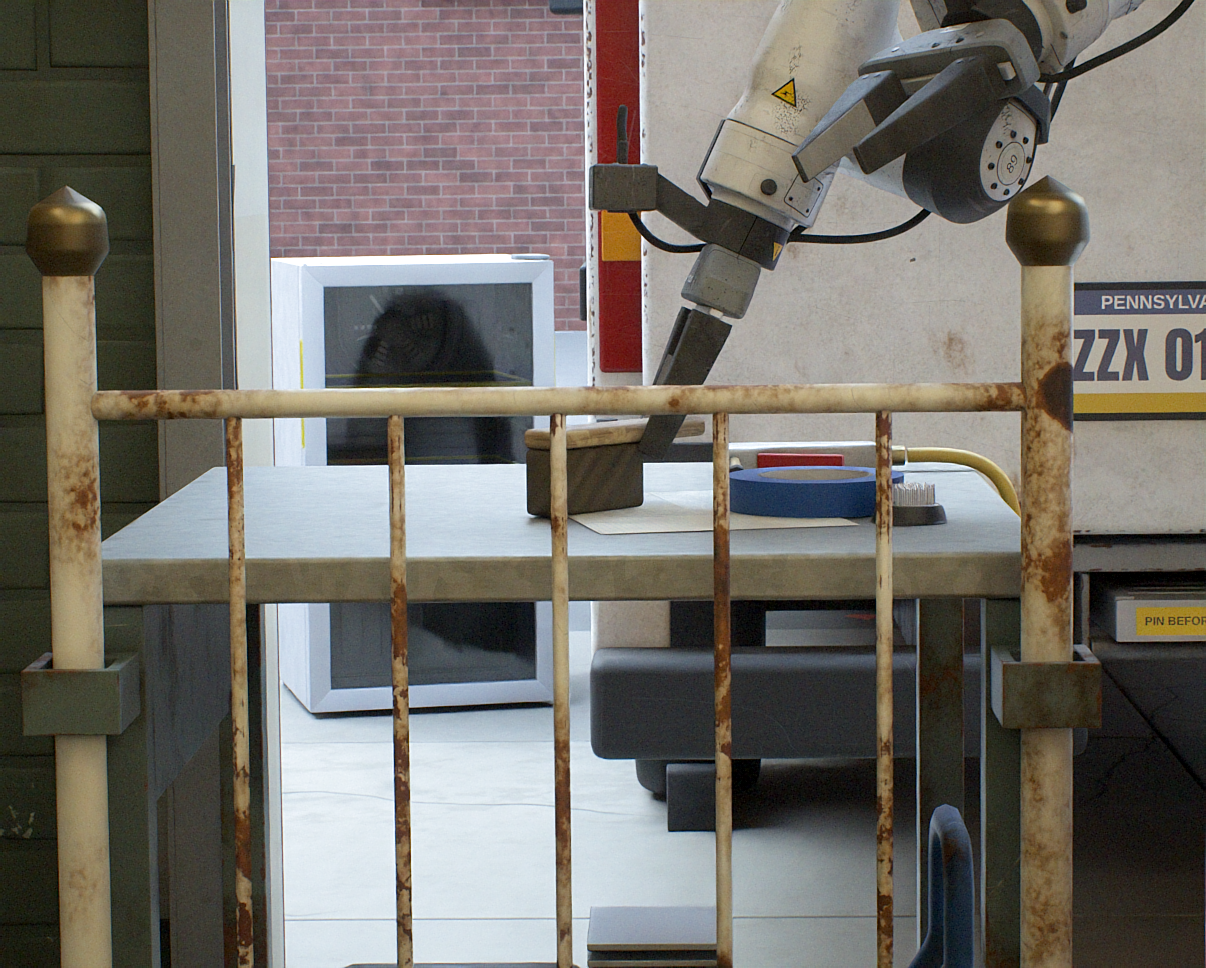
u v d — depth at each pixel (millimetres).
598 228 4071
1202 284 3996
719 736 2021
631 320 4077
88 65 2814
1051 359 1983
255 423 2964
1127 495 4027
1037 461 1990
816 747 4059
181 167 2732
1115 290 3999
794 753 4063
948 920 2311
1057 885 2014
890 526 2008
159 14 2720
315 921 4534
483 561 2059
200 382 2749
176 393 2008
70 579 2009
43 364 2842
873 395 1994
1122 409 4013
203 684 2422
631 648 4141
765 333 4018
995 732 2069
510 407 2000
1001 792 2073
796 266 4010
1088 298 4001
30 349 2837
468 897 4671
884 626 2012
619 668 4057
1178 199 3991
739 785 5280
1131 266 4000
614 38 4043
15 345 2839
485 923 4511
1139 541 4106
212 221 2735
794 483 2241
